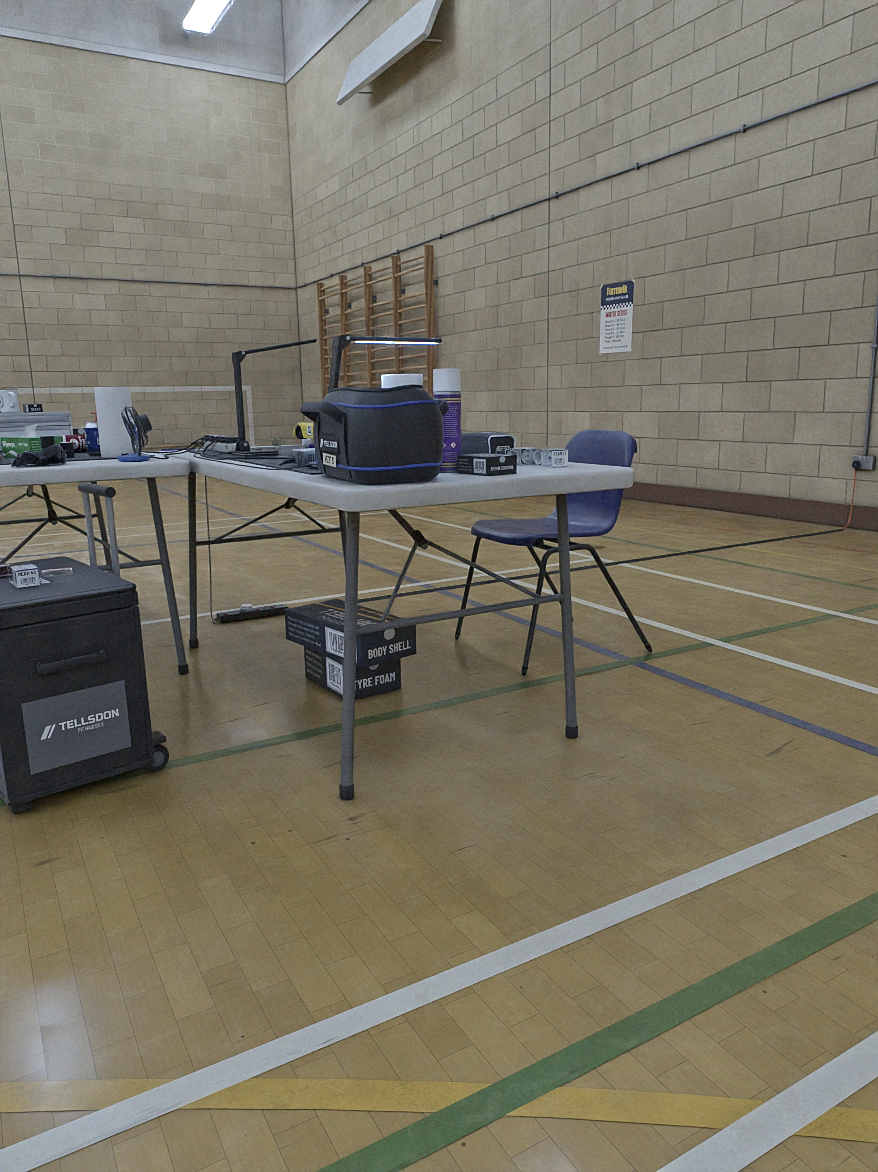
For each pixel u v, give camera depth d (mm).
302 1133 1047
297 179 13231
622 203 7142
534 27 7840
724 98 6111
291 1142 1034
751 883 1564
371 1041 1196
